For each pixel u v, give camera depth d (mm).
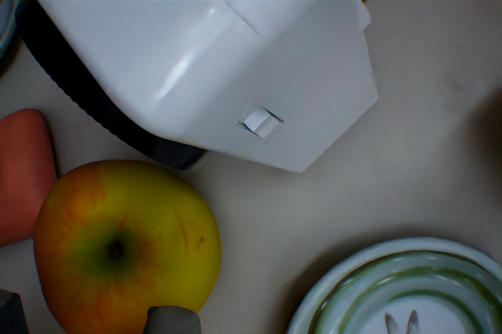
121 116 88
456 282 154
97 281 138
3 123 207
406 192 173
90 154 218
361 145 179
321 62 97
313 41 85
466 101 167
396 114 176
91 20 74
